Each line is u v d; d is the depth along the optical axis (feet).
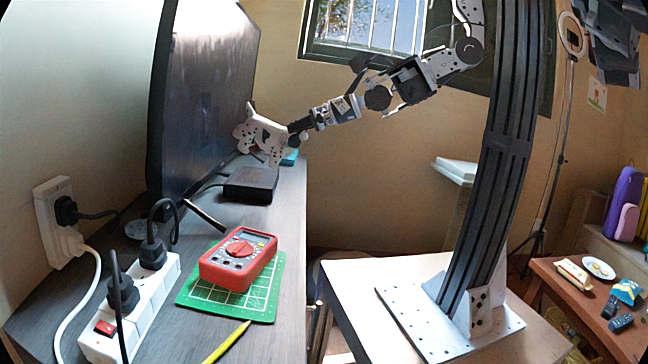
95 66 1.207
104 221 1.534
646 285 1.989
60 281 0.908
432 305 1.659
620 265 2.755
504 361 1.180
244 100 3.110
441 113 4.419
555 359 1.096
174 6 1.092
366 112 4.360
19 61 0.580
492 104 1.338
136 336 0.777
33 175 0.831
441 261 2.281
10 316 0.518
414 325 1.473
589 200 3.887
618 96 4.433
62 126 1.026
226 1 1.768
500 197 1.306
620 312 1.536
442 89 4.312
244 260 1.346
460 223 4.014
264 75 4.120
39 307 0.691
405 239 4.994
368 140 4.481
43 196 0.841
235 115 2.799
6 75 0.519
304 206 2.389
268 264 1.506
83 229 1.290
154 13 1.696
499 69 1.285
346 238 4.916
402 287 1.834
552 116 4.566
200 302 1.118
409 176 4.677
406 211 4.845
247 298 1.214
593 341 1.531
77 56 1.014
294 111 4.298
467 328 1.371
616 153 4.869
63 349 0.589
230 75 2.351
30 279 0.756
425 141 4.532
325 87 4.225
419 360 1.248
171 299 1.098
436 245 5.076
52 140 0.959
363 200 4.744
